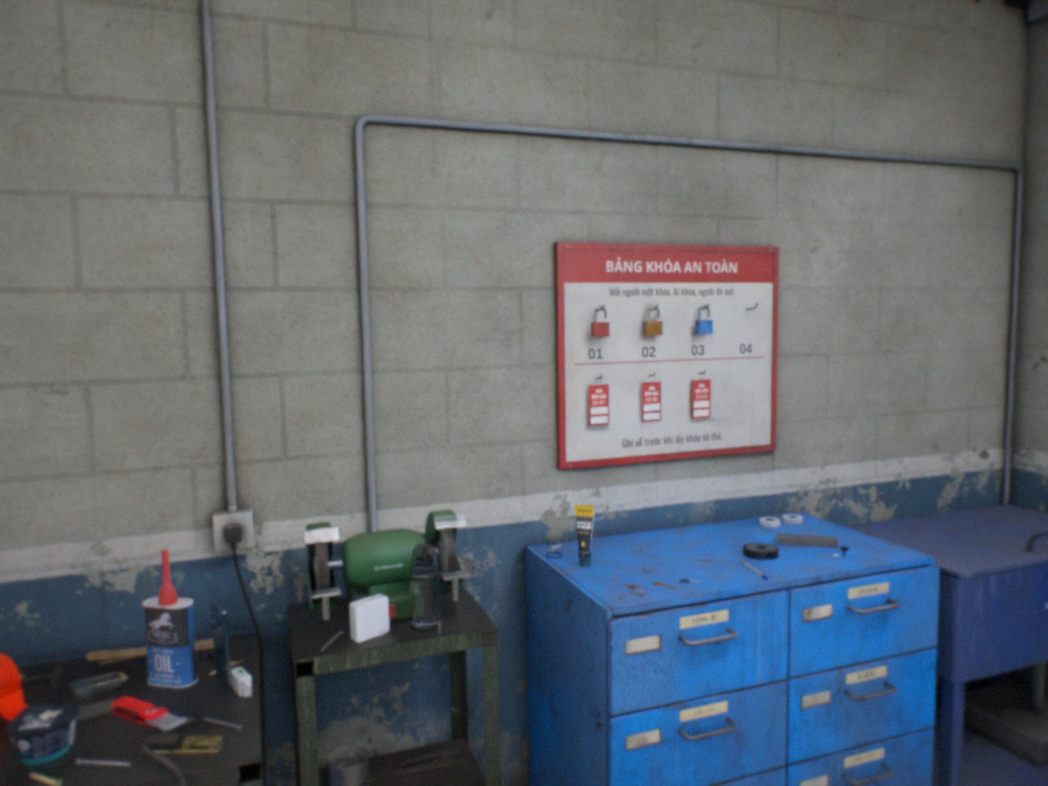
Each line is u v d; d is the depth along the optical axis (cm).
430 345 188.1
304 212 175.3
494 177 190.1
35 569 162.5
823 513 235.2
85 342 162.2
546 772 193.3
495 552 198.6
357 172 176.9
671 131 206.1
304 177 174.6
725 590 165.5
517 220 193.1
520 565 201.4
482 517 196.6
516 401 197.1
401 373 186.2
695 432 215.0
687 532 210.7
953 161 238.8
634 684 156.9
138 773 121.7
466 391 192.3
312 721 150.6
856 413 236.4
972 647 191.7
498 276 192.6
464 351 191.2
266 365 175.2
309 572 174.3
